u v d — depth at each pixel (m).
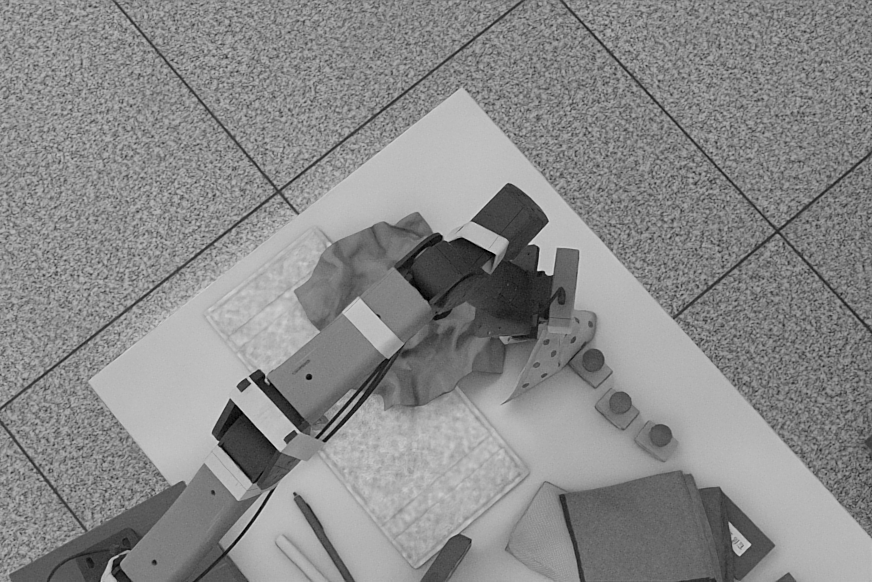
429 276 1.657
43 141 2.907
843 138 2.899
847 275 2.838
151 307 2.831
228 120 2.914
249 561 1.976
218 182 2.886
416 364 2.020
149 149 2.902
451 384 2.001
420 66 2.938
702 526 1.949
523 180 2.093
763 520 1.985
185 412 2.021
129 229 2.866
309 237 2.071
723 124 2.907
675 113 2.913
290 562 1.976
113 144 2.905
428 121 2.113
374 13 2.963
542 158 2.893
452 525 1.981
